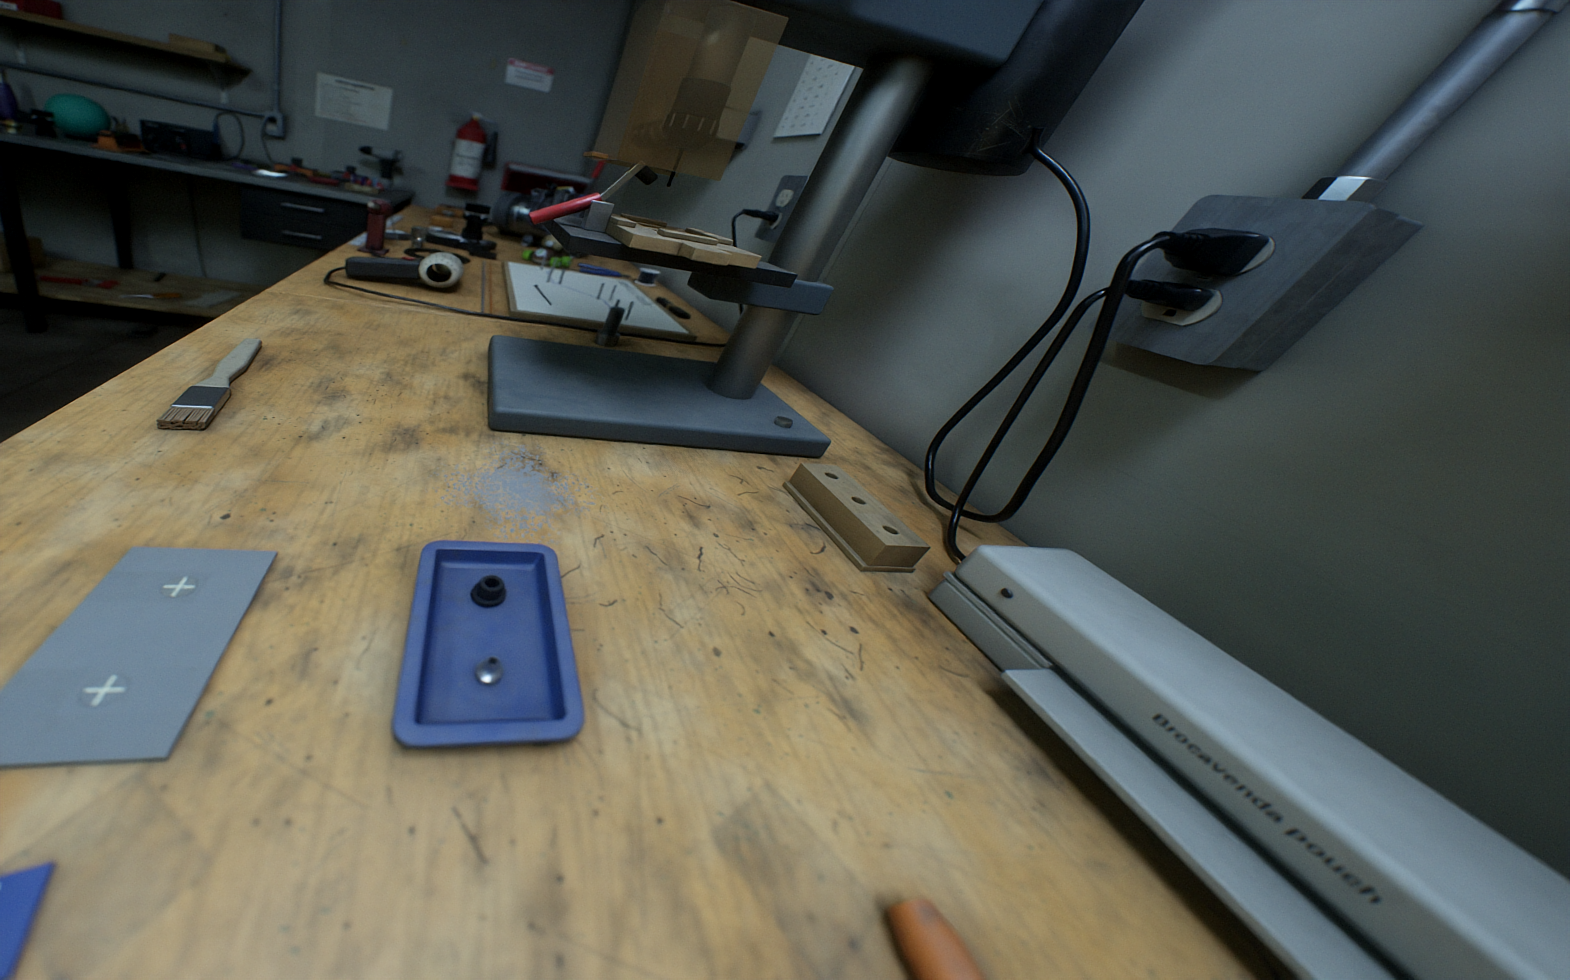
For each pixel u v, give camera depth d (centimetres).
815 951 15.5
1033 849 19.3
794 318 48.9
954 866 18.3
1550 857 21.0
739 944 15.3
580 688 22.0
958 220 52.5
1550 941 14.8
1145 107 39.2
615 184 39.2
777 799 19.3
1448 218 26.1
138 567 23.3
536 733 18.8
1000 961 16.1
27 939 12.9
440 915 14.7
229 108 223.9
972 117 39.6
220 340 48.3
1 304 219.9
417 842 16.1
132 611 21.3
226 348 46.9
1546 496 22.5
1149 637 24.5
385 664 21.4
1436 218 26.4
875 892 17.1
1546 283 23.4
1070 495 38.9
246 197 186.6
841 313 65.8
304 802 16.6
